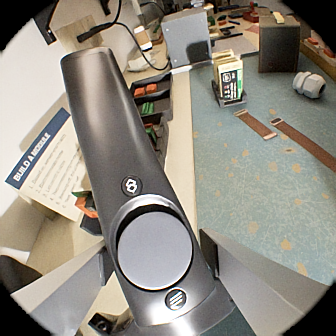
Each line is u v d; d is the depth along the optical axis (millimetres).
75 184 278
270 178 216
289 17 326
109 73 100
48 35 305
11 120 249
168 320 76
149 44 765
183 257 83
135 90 469
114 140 91
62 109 288
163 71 555
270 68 368
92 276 68
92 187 87
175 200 91
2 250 208
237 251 64
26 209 259
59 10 352
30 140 281
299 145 233
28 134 278
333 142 219
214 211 211
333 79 301
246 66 425
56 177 252
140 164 91
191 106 371
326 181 190
